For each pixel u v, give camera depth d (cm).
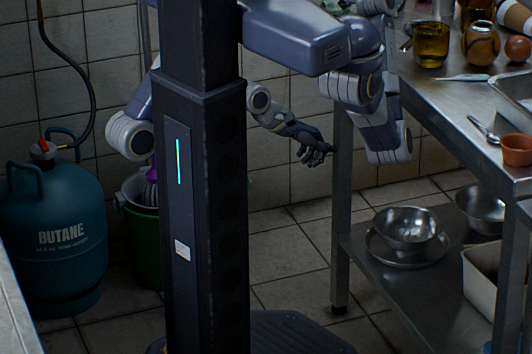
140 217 346.7
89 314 351.9
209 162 244.2
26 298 350.1
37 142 337.6
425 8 307.0
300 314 310.3
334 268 343.3
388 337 342.1
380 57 237.4
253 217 394.4
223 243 255.8
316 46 224.5
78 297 358.8
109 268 371.0
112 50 352.8
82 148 363.7
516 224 245.6
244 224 258.2
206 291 259.6
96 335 343.8
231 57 240.0
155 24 353.9
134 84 360.3
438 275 320.0
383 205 399.9
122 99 361.1
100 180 370.9
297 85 380.7
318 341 300.7
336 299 347.1
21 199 334.1
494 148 247.6
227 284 261.4
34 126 354.9
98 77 355.1
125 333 344.4
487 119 257.9
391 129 257.6
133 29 352.2
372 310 352.6
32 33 341.7
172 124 246.8
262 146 386.3
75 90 354.3
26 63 345.1
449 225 339.9
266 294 359.4
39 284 341.2
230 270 260.4
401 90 275.9
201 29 232.2
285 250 378.5
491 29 274.2
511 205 245.0
